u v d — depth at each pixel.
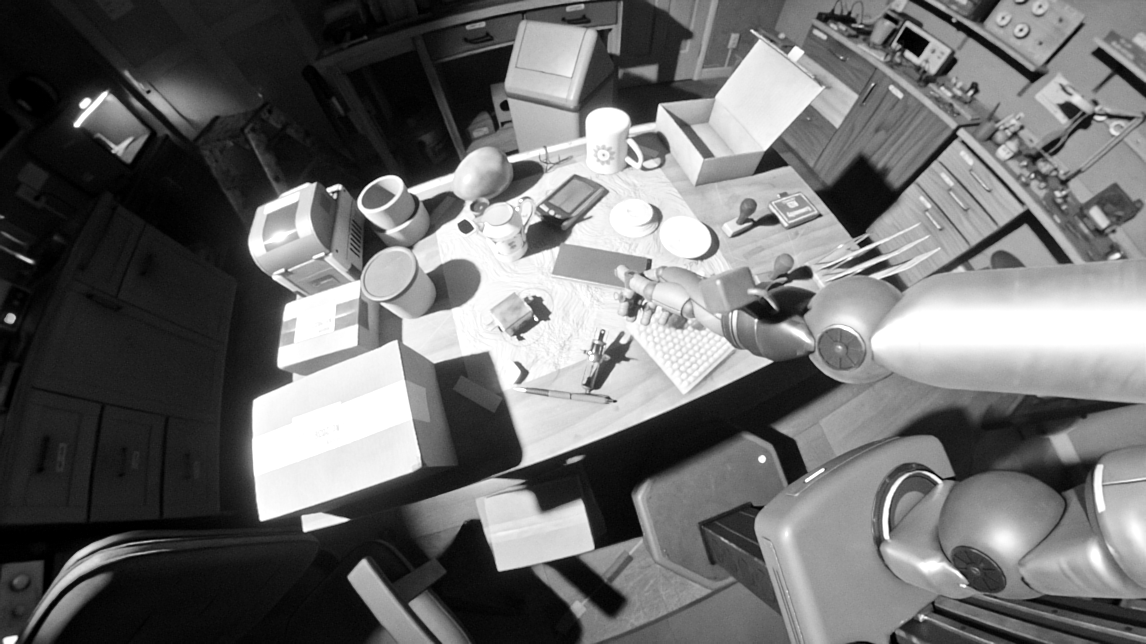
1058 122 0.791
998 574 0.146
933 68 1.079
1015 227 1.121
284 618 0.864
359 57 1.037
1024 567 0.130
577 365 0.460
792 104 0.500
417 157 1.675
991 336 0.107
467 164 0.525
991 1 0.771
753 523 0.727
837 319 0.176
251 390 1.266
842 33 1.220
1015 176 0.810
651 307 0.403
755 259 0.537
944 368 0.129
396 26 1.017
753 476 0.921
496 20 1.121
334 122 1.120
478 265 0.531
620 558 1.031
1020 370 0.098
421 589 0.563
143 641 0.237
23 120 0.488
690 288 0.297
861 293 0.170
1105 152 0.659
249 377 1.294
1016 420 0.984
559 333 0.480
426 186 0.617
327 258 0.442
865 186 1.478
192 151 1.292
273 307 1.463
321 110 1.552
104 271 0.713
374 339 0.460
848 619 0.234
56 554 0.378
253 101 1.301
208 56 1.023
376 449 0.310
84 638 0.159
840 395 1.266
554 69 1.063
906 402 1.237
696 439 0.975
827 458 1.156
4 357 0.379
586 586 0.991
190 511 0.813
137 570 0.220
